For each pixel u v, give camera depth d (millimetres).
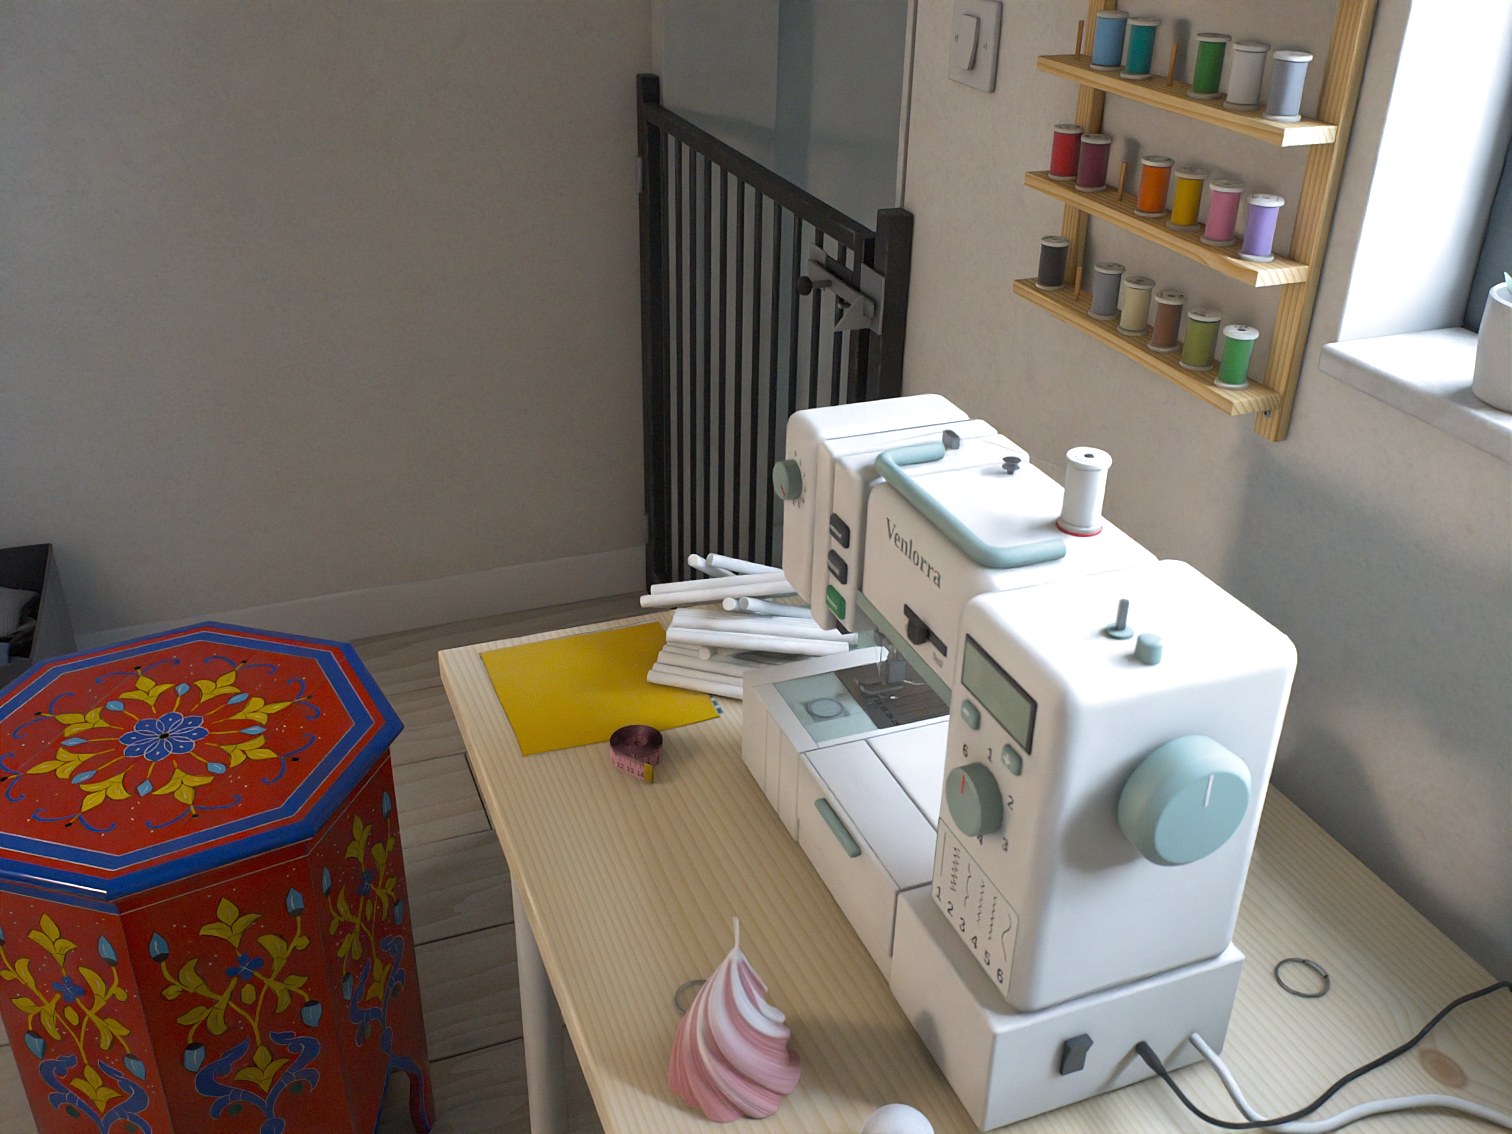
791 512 1018
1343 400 1049
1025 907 758
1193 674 715
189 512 2471
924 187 1595
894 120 2629
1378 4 962
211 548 2514
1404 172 998
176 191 2234
